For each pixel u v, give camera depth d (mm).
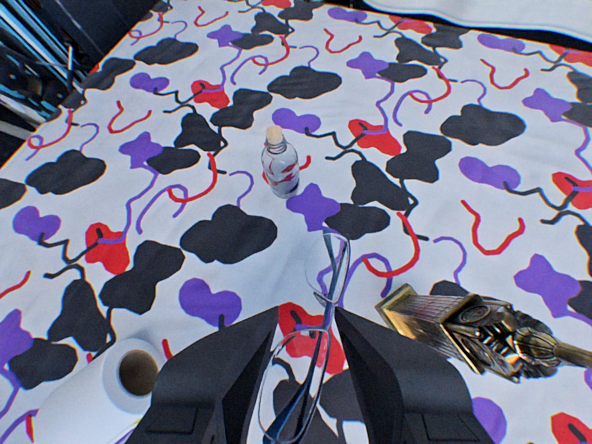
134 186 283
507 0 324
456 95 311
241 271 239
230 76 345
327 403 195
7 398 207
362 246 243
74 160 303
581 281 219
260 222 258
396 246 241
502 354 94
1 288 245
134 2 1181
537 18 339
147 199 276
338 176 274
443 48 345
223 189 275
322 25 379
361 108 310
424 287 225
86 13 395
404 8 374
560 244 233
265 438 103
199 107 325
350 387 199
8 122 926
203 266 243
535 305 214
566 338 203
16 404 205
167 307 230
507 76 319
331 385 200
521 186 258
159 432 51
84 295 238
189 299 232
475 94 310
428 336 154
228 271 240
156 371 197
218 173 284
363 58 345
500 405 189
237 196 271
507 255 232
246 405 83
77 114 333
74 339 223
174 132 311
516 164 268
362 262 237
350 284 229
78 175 294
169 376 59
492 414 187
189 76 350
